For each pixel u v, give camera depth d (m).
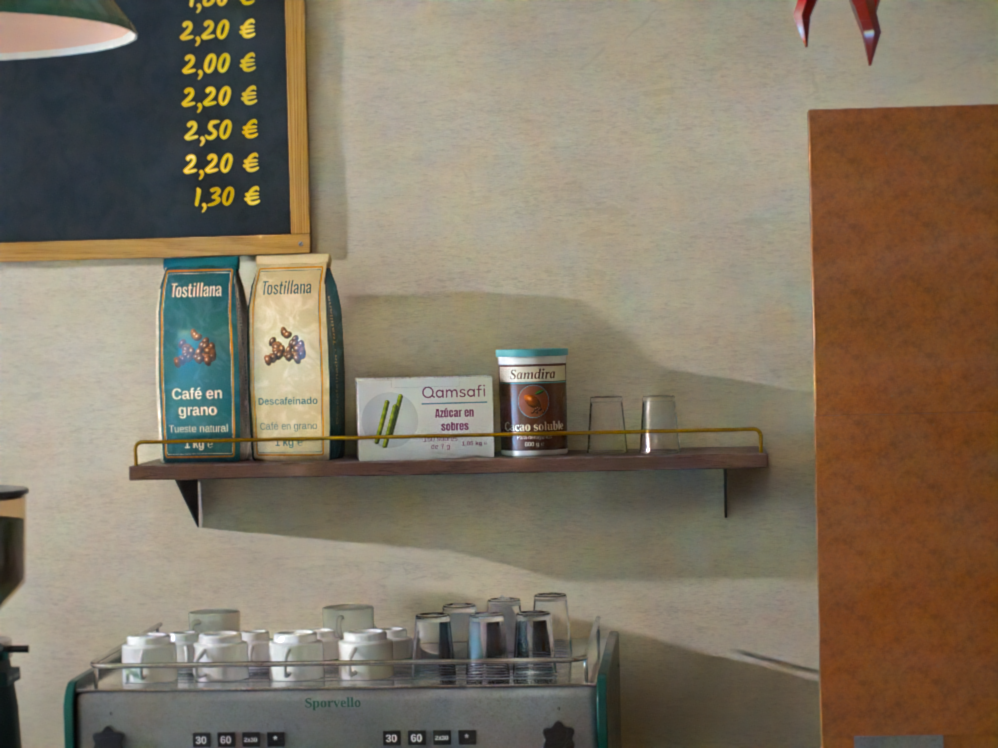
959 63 3.738
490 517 3.816
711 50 3.769
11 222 3.856
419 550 3.827
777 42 3.760
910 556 3.036
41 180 3.850
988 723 3.034
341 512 3.835
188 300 3.710
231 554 3.851
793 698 3.785
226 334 3.699
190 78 3.826
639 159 3.782
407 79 3.808
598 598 3.806
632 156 3.783
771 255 3.770
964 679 3.035
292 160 3.807
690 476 3.789
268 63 3.815
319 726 3.309
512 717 3.287
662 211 3.782
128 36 1.705
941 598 3.034
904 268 3.027
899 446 3.034
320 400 3.681
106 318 3.858
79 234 3.847
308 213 3.808
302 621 3.845
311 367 3.681
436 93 3.805
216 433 3.703
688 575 3.793
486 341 3.809
